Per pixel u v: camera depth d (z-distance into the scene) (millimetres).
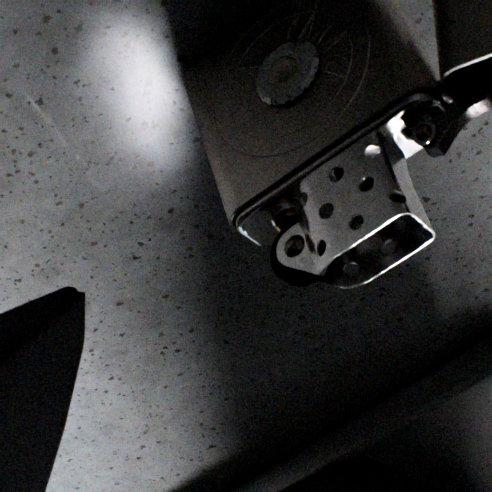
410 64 165
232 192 176
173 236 231
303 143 171
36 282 231
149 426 288
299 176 170
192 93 192
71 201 215
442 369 298
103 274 235
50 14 179
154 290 243
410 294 270
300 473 312
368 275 168
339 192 165
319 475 308
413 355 293
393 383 302
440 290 272
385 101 165
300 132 172
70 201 215
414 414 298
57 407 134
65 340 131
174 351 264
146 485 313
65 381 137
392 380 301
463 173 239
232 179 177
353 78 170
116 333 252
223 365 274
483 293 279
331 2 180
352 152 166
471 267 268
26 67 186
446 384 295
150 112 202
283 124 175
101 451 292
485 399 300
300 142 171
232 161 179
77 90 193
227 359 272
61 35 183
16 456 113
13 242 220
